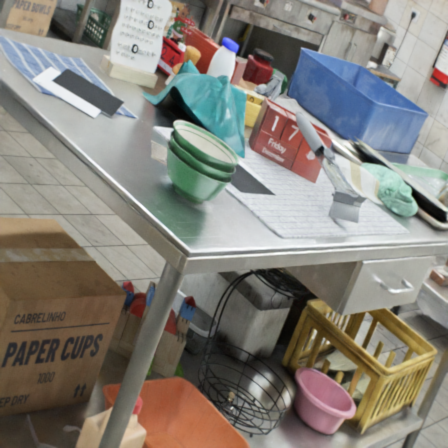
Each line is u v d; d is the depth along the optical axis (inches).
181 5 240.77
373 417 129.65
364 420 126.78
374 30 307.60
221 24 243.03
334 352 139.42
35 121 78.75
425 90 333.49
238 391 119.99
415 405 170.01
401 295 108.93
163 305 73.55
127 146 82.68
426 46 333.22
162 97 96.17
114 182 74.49
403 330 143.32
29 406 94.79
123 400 75.36
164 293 73.35
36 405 95.57
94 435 83.44
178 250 71.34
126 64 99.09
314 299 132.94
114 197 74.43
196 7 275.78
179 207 76.96
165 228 72.00
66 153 76.98
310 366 130.94
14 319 87.92
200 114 95.42
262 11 254.36
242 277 116.70
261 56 123.25
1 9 189.33
